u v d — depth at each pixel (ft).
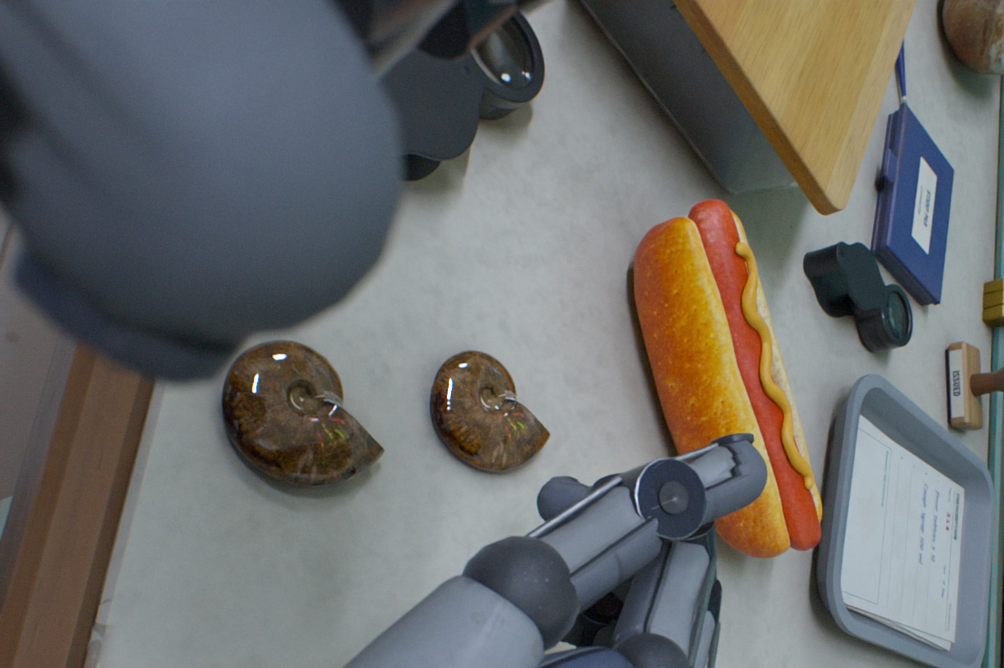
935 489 1.741
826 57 1.180
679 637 0.522
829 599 1.355
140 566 0.694
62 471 0.658
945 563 1.755
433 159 0.847
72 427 0.666
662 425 1.174
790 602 1.379
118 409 0.687
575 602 0.495
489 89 0.909
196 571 0.725
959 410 1.834
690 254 1.035
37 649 0.639
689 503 0.548
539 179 1.034
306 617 0.793
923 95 1.872
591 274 1.090
